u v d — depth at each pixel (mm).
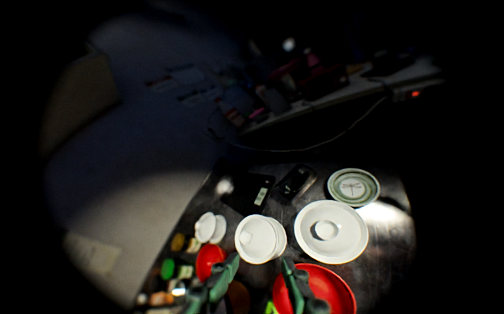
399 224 75
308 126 1104
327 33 2389
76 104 92
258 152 782
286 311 52
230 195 363
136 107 273
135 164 267
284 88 524
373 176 136
